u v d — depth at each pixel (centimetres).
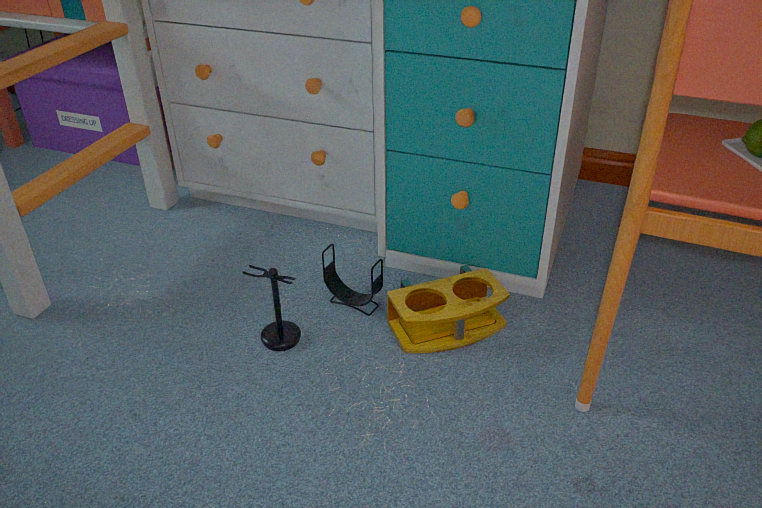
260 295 146.0
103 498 104.6
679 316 138.7
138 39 153.3
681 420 116.1
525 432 114.3
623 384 123.2
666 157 109.0
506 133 123.4
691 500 103.2
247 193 169.4
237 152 163.7
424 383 124.0
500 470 108.1
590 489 105.0
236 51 148.8
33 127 203.6
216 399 121.3
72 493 105.4
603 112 177.0
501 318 136.6
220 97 156.9
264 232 166.6
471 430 114.8
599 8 133.2
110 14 149.0
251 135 159.5
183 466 109.4
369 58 138.7
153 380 125.4
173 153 170.8
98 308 142.9
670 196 99.7
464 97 122.6
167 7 149.0
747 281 148.1
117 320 139.6
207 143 165.5
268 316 140.2
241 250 160.2
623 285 105.6
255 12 142.2
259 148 160.8
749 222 167.9
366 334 135.2
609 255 156.9
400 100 127.4
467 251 140.2
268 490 105.5
